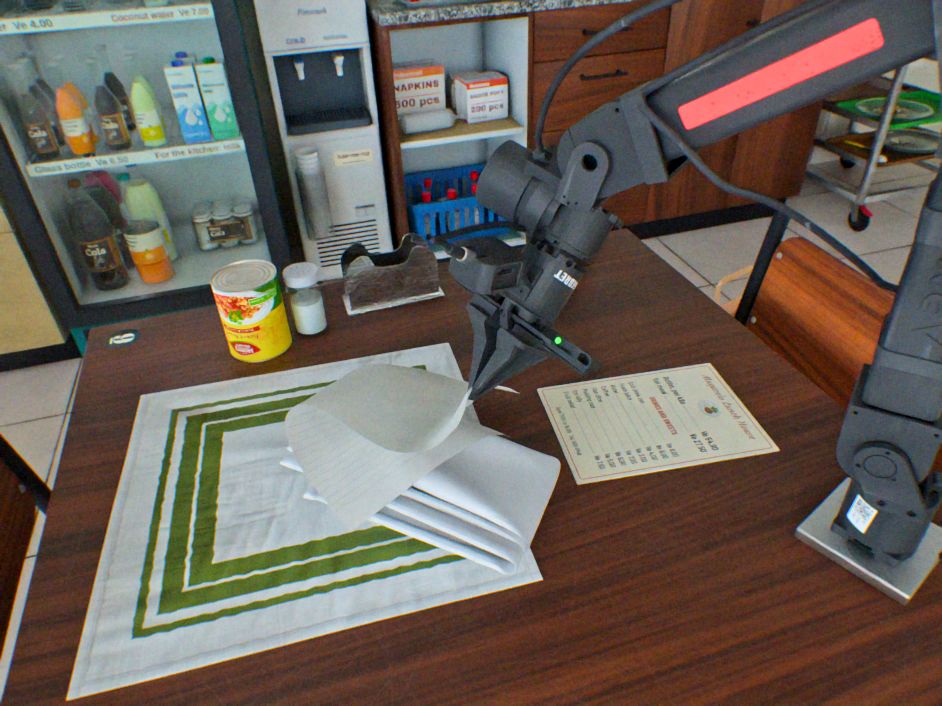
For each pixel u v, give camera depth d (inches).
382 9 78.09
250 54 92.09
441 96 93.57
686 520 24.43
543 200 22.31
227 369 32.84
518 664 20.31
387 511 23.83
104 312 79.31
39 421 76.13
